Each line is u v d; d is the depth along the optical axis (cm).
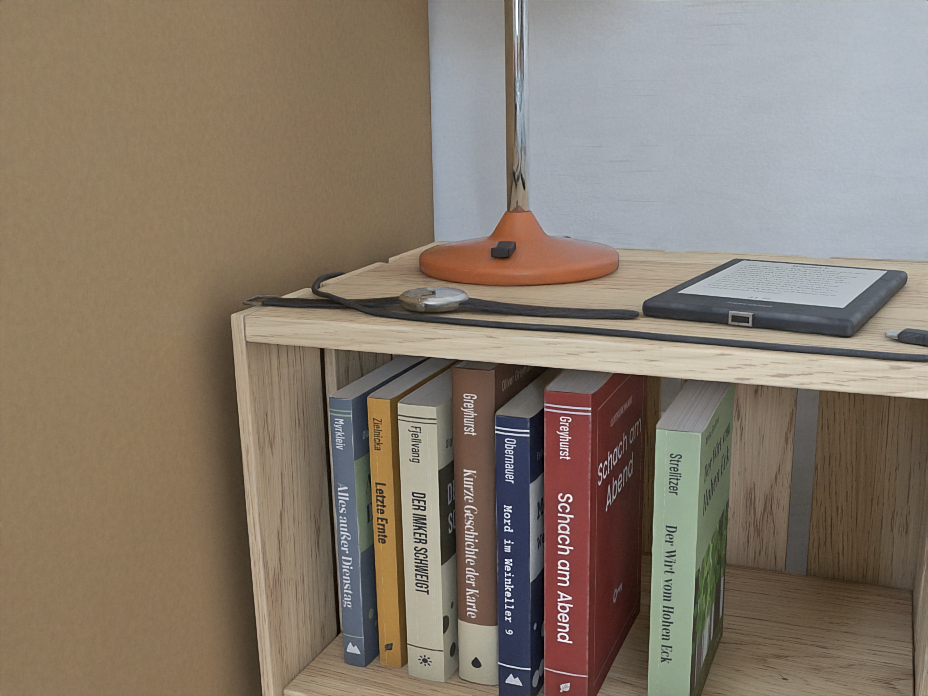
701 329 53.3
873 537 77.4
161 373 57.0
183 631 60.6
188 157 57.9
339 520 66.4
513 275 65.4
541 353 52.6
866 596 76.4
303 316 58.4
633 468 69.3
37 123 46.8
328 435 76.5
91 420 51.8
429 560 64.7
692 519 57.7
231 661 65.8
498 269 65.6
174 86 56.2
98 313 51.7
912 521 76.0
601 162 88.2
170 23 55.4
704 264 72.3
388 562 66.6
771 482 79.4
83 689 52.4
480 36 89.1
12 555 47.2
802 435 87.9
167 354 57.4
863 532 77.6
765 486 79.7
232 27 61.0
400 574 67.1
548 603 62.3
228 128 61.4
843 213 82.4
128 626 55.6
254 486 61.8
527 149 69.8
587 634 61.8
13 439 46.8
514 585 62.5
